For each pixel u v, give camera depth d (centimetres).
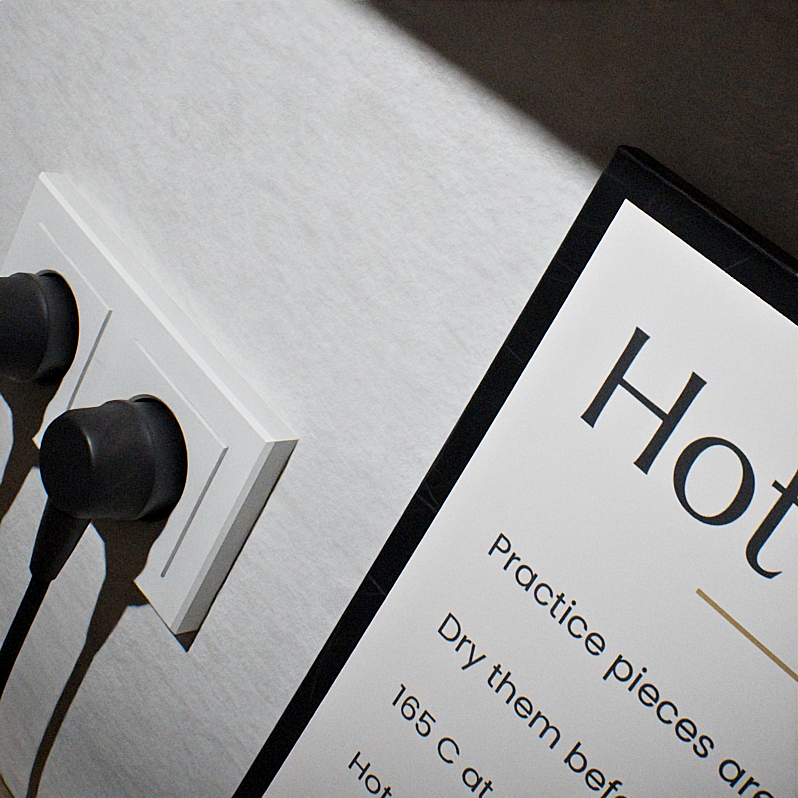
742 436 26.5
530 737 29.0
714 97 28.9
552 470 29.3
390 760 31.6
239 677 37.0
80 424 35.6
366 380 34.7
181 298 39.7
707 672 26.4
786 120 27.8
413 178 34.2
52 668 43.0
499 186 32.5
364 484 34.4
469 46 33.4
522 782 29.0
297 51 37.4
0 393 46.0
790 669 25.3
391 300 34.4
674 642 27.0
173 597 37.4
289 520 36.1
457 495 30.9
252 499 36.2
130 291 39.6
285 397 36.6
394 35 35.1
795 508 25.6
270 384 37.0
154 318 38.8
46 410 41.9
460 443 31.1
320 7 36.9
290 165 37.2
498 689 29.7
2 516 45.5
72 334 41.1
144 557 38.3
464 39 33.5
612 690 27.8
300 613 35.6
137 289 39.5
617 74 30.6
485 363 32.3
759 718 25.5
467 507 30.7
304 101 37.0
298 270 36.6
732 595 26.2
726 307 27.0
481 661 30.1
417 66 34.5
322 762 33.0
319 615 35.1
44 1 46.2
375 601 32.3
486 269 32.5
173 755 38.7
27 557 44.3
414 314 33.8
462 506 30.8
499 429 30.3
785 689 25.3
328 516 35.2
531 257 31.7
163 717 39.1
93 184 43.1
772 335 26.3
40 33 46.1
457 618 30.6
